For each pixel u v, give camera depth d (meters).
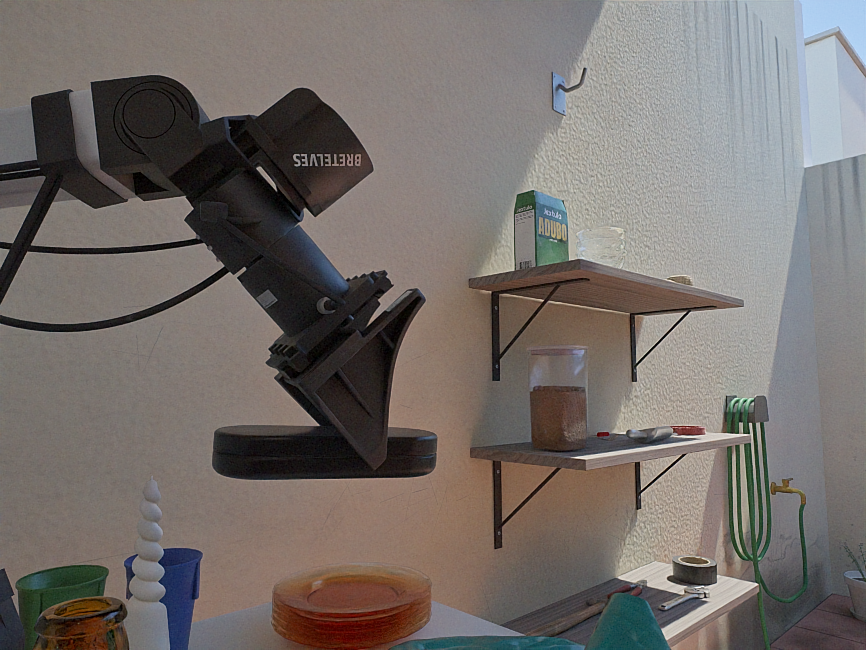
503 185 1.498
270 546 1.009
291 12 1.114
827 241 3.158
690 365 2.137
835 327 3.106
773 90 2.995
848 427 3.038
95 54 0.880
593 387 1.706
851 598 2.747
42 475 0.798
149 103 0.376
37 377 0.802
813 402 3.065
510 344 1.393
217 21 1.014
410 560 1.211
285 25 1.103
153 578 0.572
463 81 1.425
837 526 3.044
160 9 0.950
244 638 0.713
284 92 1.092
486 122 1.472
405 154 1.282
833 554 3.049
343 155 0.396
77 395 0.833
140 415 0.886
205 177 0.412
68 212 0.841
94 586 0.583
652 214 2.025
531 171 1.582
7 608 0.402
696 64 2.369
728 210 2.482
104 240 0.870
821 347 3.146
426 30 1.353
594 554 1.649
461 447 1.332
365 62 1.226
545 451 1.264
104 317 0.863
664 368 2.003
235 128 0.392
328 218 1.137
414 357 1.257
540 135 1.621
